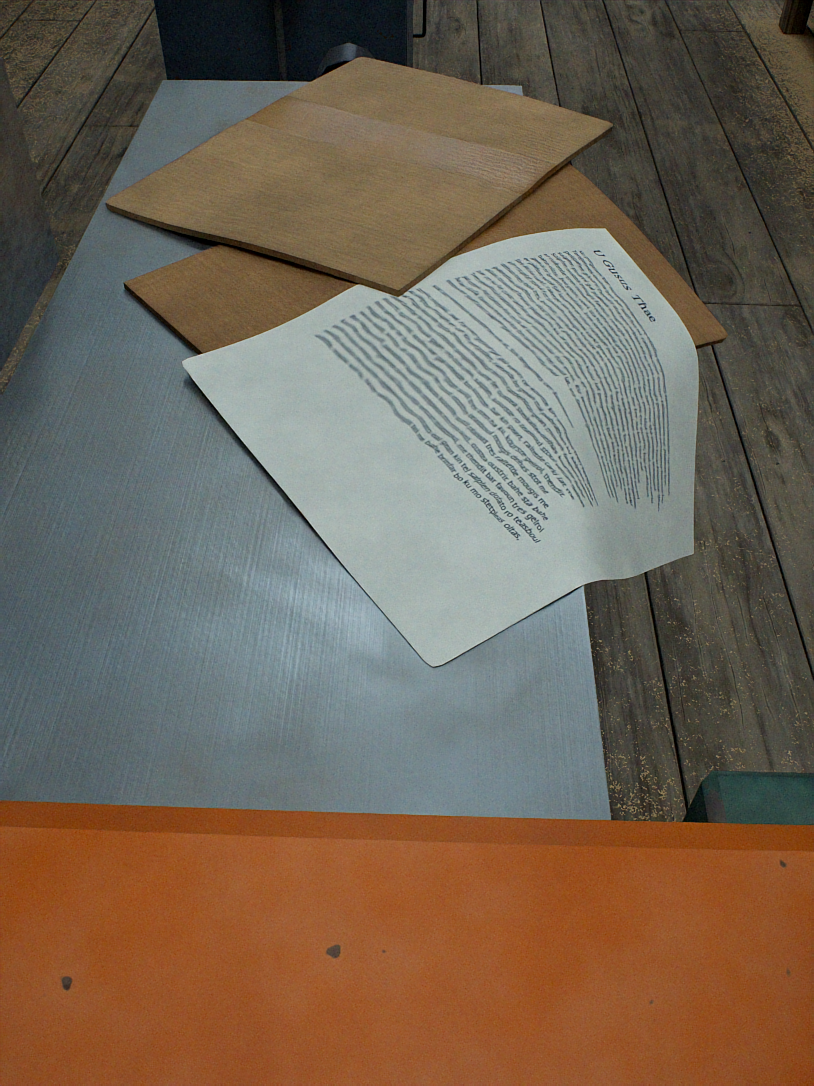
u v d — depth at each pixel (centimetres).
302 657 35.9
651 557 50.4
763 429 176.2
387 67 72.5
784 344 194.1
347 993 22.3
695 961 22.8
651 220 227.4
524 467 42.1
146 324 50.2
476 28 310.7
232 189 58.9
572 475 42.7
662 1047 21.5
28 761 32.8
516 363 46.4
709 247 219.3
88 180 239.2
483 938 23.2
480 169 60.1
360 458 42.6
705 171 244.5
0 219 46.0
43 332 49.7
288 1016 21.9
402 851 24.7
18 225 48.1
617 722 133.7
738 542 157.0
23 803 26.9
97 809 26.6
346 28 198.3
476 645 36.3
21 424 44.8
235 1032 21.7
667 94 276.7
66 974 22.5
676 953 22.9
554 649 36.2
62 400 46.0
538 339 48.3
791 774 28.4
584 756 33.1
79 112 266.3
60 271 210.8
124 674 35.3
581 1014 22.0
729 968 22.7
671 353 53.4
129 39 303.3
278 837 24.9
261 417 44.5
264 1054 21.4
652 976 22.6
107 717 34.0
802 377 186.8
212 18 197.5
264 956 22.8
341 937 23.2
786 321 199.6
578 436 45.1
